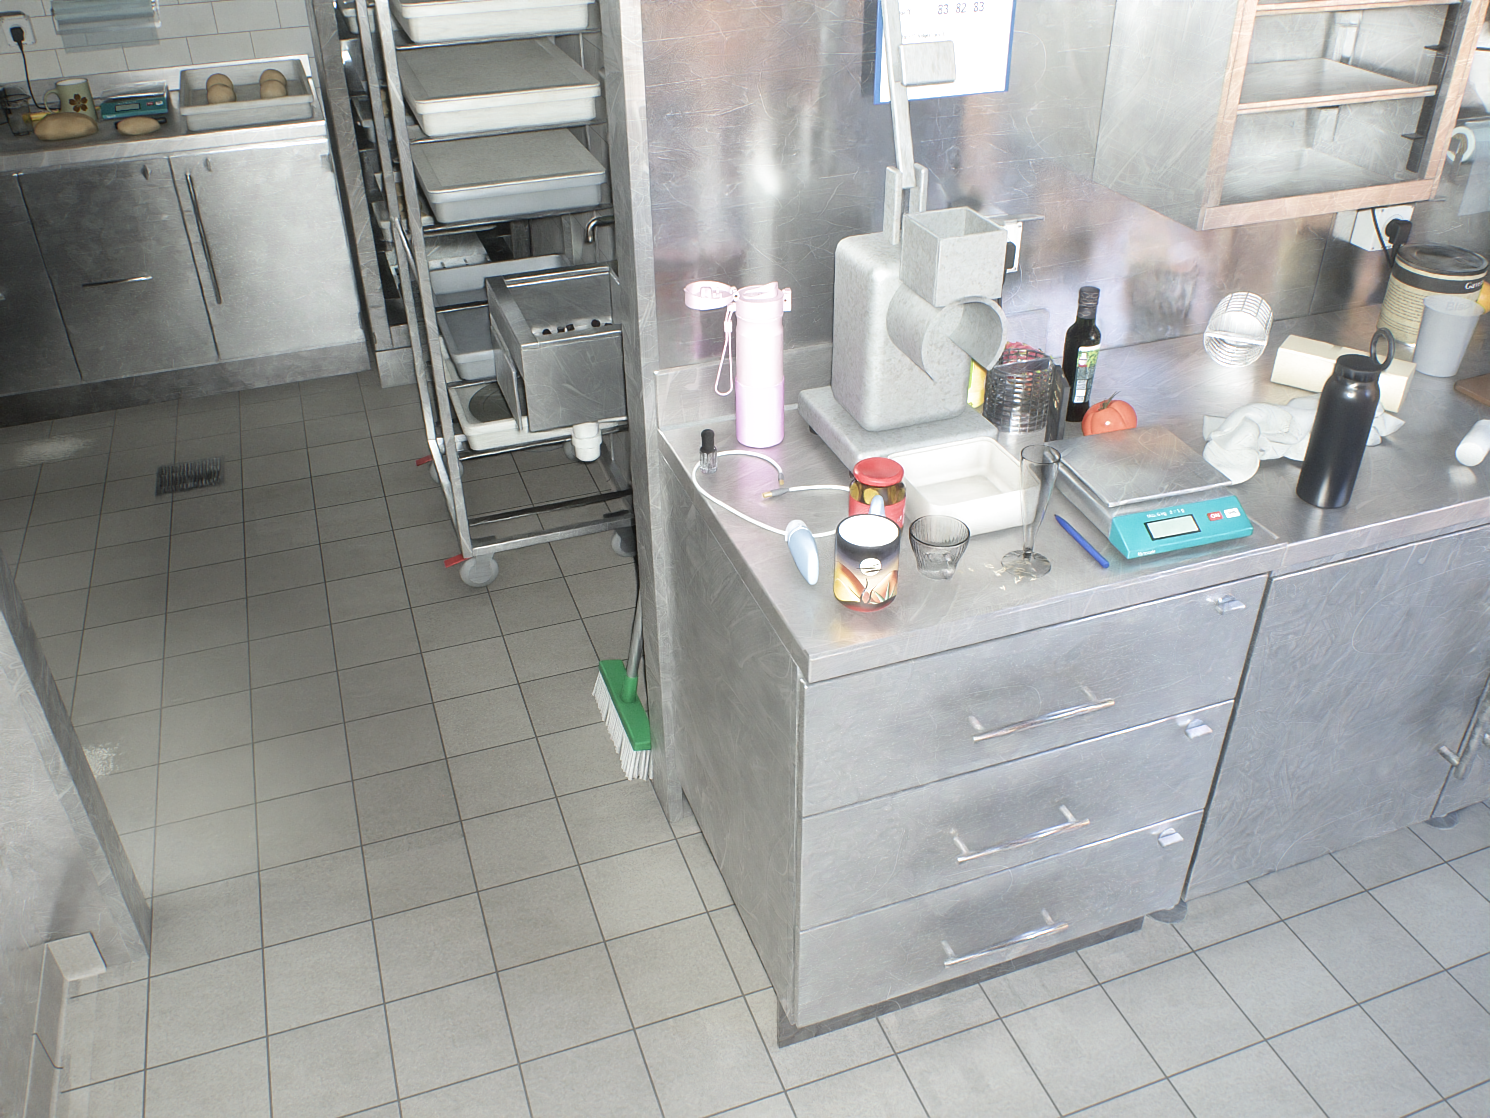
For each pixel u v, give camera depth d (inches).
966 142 76.93
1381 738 81.75
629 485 136.32
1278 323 93.01
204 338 159.35
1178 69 71.28
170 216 150.32
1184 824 79.24
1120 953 87.88
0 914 77.29
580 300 109.87
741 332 73.60
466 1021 83.82
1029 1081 79.50
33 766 77.30
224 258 155.07
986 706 66.63
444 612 123.68
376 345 163.53
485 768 104.74
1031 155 78.97
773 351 73.94
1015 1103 78.21
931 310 65.36
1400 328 89.21
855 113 73.45
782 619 62.36
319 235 157.62
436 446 140.87
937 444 73.06
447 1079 80.11
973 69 73.20
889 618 62.18
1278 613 70.86
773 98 71.27
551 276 107.83
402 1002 85.13
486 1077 80.22
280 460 150.58
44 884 82.17
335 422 158.89
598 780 103.39
